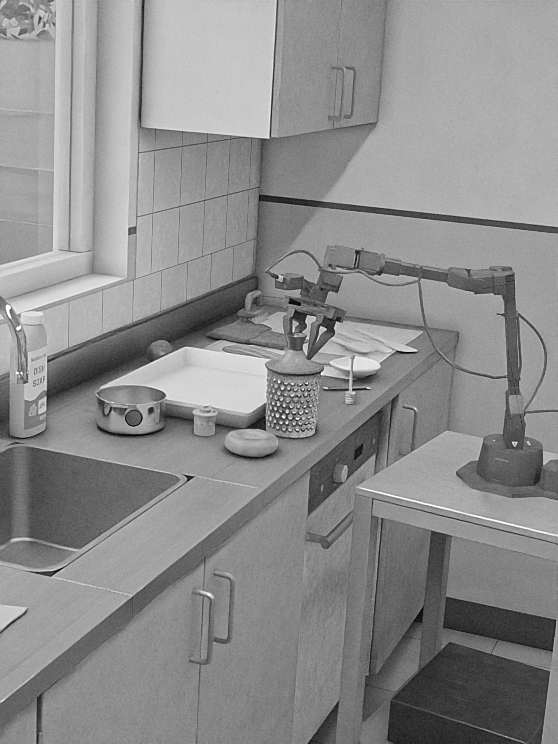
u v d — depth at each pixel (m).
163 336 3.246
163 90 2.944
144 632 1.919
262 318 3.564
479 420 3.651
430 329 3.609
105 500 2.414
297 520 2.521
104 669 1.810
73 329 2.845
